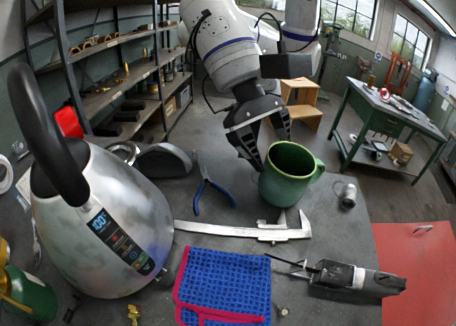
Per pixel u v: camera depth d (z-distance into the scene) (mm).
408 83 2787
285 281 226
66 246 125
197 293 203
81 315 147
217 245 270
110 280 153
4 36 281
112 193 166
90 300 171
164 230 227
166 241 225
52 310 124
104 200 155
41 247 206
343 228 288
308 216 311
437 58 1783
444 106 1939
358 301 180
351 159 1639
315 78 3645
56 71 814
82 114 765
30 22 372
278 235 278
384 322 173
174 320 178
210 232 281
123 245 162
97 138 449
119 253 158
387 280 158
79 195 100
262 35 307
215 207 321
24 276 109
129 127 1356
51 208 117
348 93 1745
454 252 206
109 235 151
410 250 293
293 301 201
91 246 138
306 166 308
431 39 1627
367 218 299
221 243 273
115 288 159
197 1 222
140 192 209
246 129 268
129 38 958
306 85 1957
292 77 194
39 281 139
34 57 582
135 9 1378
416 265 251
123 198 177
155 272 198
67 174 88
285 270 239
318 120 2217
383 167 1609
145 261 183
